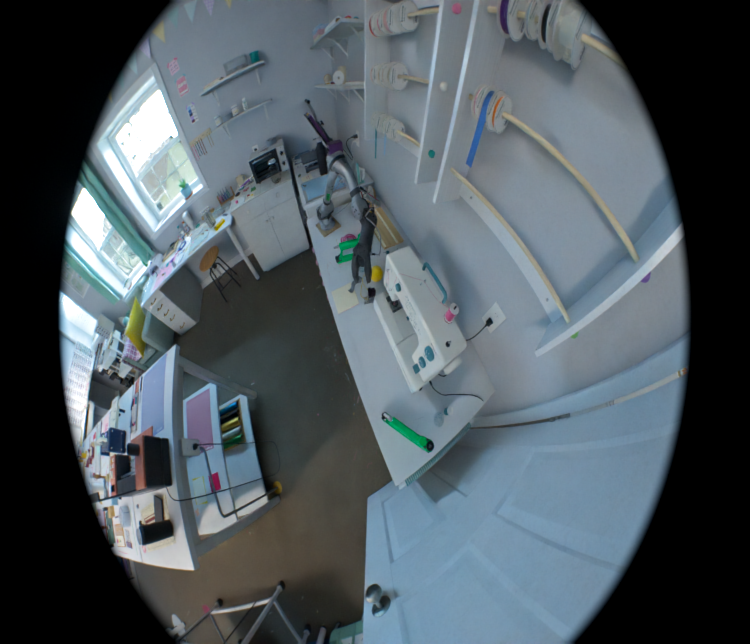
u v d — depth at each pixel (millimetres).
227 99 728
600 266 177
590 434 192
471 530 321
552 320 342
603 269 171
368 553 475
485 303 624
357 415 1307
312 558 812
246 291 1743
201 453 649
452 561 271
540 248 337
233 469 924
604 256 162
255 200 1185
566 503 150
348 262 938
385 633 153
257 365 1412
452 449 915
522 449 424
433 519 483
